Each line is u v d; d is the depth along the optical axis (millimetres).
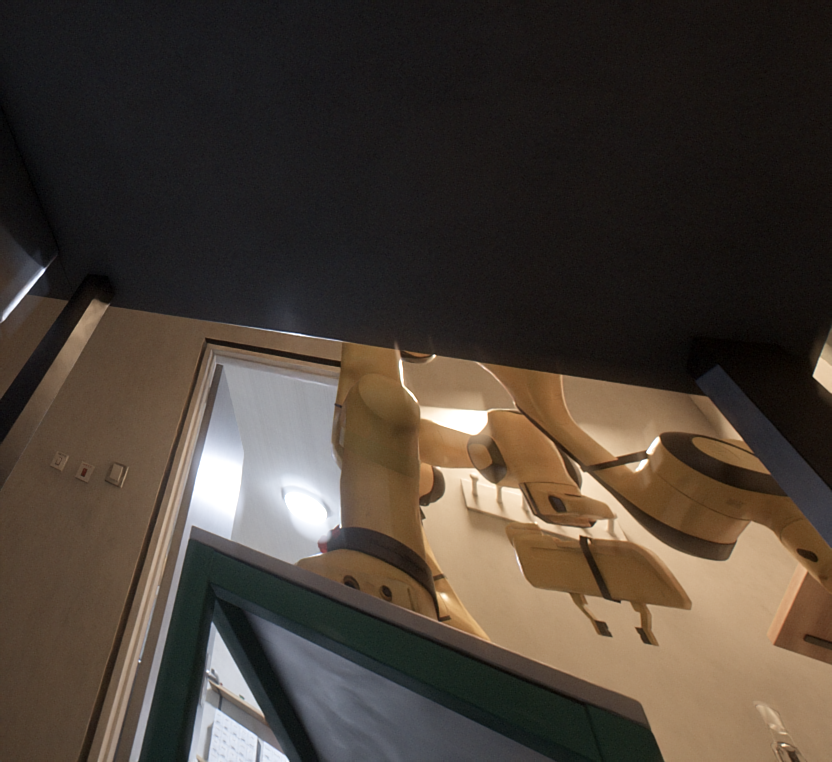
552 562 727
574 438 731
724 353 310
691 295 317
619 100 289
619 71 283
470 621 894
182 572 524
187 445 1827
